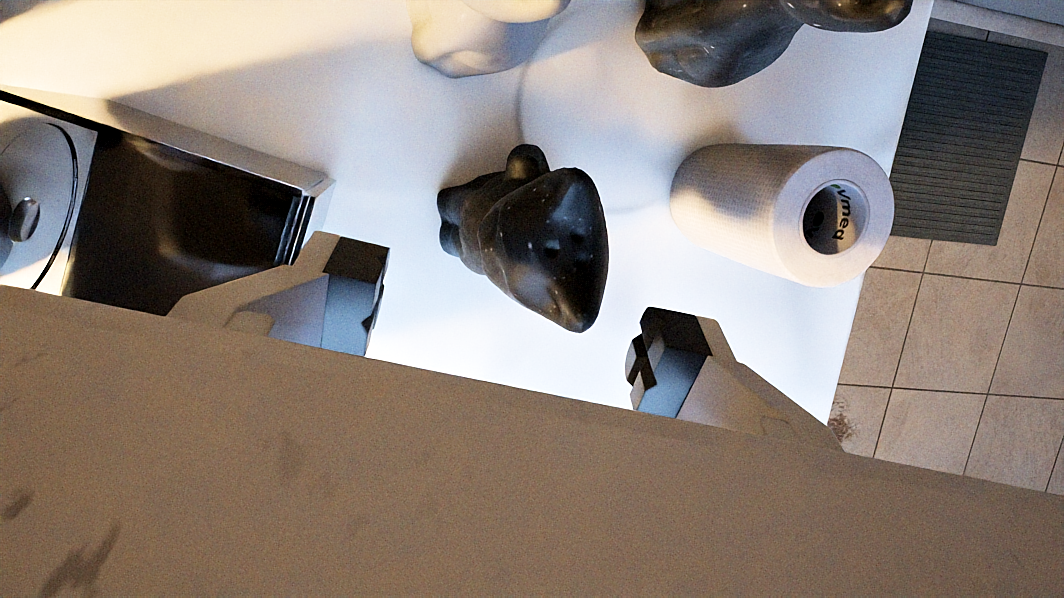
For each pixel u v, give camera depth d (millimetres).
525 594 60
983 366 1418
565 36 246
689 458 81
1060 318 1430
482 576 60
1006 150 1297
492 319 266
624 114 257
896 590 72
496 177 234
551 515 68
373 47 233
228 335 79
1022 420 1476
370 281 113
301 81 231
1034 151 1315
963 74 1237
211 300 95
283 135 234
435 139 245
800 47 265
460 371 268
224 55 224
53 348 69
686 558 68
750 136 270
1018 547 83
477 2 151
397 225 249
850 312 300
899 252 1307
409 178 246
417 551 60
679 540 70
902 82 278
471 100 244
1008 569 79
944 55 1221
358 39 232
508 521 66
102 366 69
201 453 63
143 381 69
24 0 209
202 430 65
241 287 100
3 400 62
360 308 116
